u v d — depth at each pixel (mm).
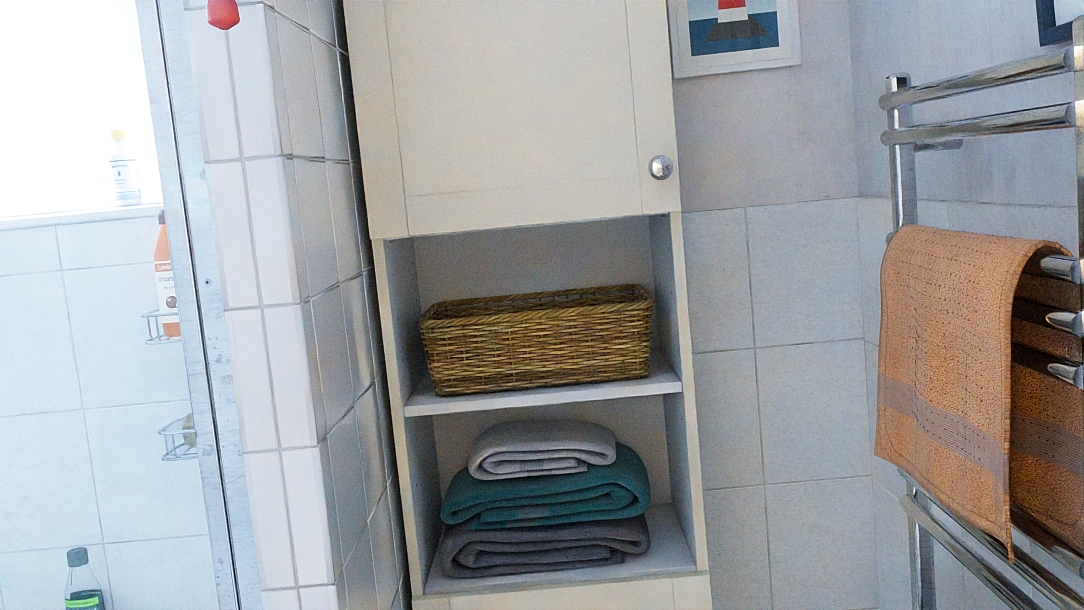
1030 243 887
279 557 1055
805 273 1721
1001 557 1005
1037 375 985
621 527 1504
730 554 1782
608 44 1350
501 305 1687
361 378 1298
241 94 997
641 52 1343
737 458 1761
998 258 922
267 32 995
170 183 1027
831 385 1744
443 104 1360
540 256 1699
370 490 1289
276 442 1040
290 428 1038
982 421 970
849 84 1690
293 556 1057
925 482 1117
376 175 1364
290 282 1020
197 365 1050
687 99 1694
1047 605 1134
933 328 1057
